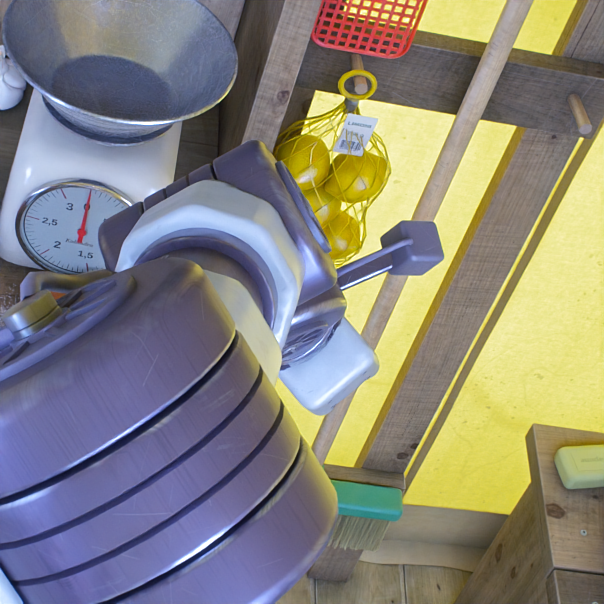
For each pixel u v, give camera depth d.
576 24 1.529
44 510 0.411
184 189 0.635
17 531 0.418
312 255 0.640
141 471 0.410
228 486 0.420
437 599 2.324
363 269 0.834
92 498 0.409
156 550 0.414
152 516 0.412
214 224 0.596
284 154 1.547
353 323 1.996
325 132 1.585
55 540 0.415
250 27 1.467
